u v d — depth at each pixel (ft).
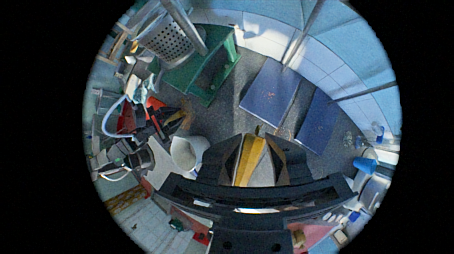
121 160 0.432
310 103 0.870
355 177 0.706
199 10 0.548
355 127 0.800
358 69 0.347
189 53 0.558
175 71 0.571
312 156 0.868
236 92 0.966
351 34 0.209
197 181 0.190
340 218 0.664
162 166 1.412
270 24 0.518
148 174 1.463
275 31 0.565
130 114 4.472
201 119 0.992
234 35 0.827
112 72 2.376
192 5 0.495
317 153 0.828
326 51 0.446
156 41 0.314
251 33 0.708
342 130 0.831
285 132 0.909
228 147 0.284
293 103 0.909
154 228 2.283
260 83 0.907
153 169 1.432
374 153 0.705
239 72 0.970
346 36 0.246
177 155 0.755
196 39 0.396
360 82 0.393
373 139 0.623
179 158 0.761
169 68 0.539
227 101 0.971
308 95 0.893
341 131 0.832
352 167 0.778
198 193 0.178
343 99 0.587
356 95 0.431
